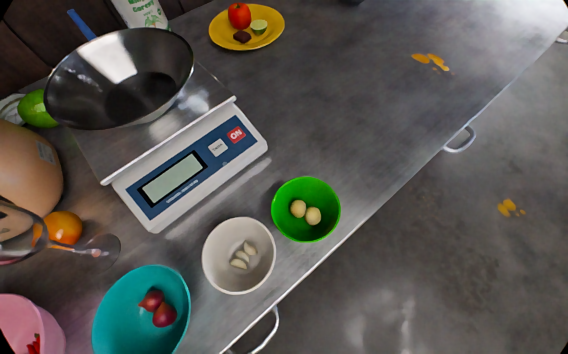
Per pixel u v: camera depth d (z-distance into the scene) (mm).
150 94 384
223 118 379
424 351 912
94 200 383
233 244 333
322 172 391
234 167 369
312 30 567
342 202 366
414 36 543
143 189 334
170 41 381
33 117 406
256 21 546
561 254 1050
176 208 339
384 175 384
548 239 1081
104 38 379
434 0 606
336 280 1038
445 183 1226
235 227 323
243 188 383
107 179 320
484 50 512
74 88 355
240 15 527
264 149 395
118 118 363
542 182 1209
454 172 1253
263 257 318
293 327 964
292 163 401
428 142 410
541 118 1392
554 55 1635
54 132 452
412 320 959
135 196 330
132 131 354
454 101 450
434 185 1224
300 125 437
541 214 1135
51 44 500
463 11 580
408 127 426
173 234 353
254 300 309
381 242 1104
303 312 987
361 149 408
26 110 399
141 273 290
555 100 1450
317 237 305
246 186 384
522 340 914
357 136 421
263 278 280
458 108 442
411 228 1128
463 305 976
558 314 945
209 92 385
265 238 314
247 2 634
